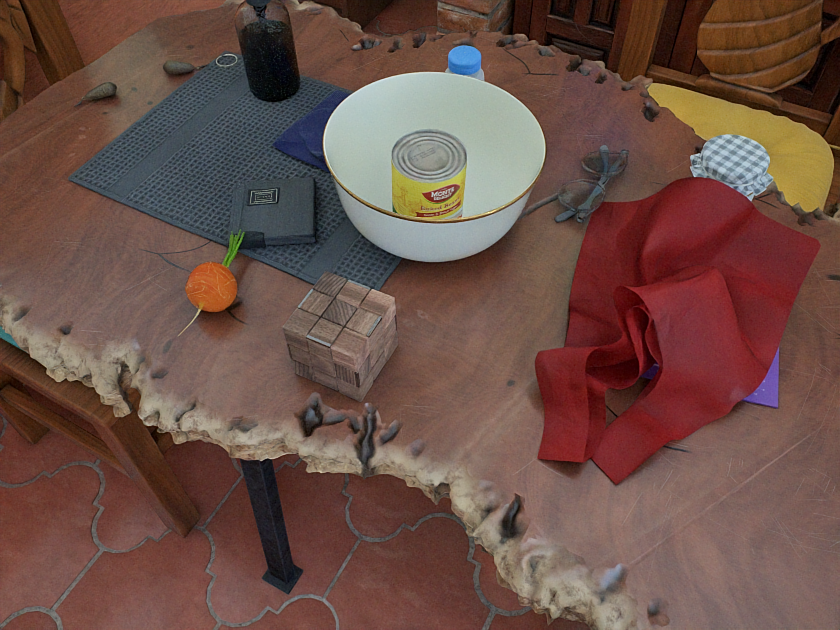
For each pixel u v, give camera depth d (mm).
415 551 1399
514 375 717
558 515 629
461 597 1346
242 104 985
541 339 743
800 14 1257
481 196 850
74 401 1081
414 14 2565
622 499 637
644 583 593
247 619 1327
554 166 904
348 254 815
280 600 1347
